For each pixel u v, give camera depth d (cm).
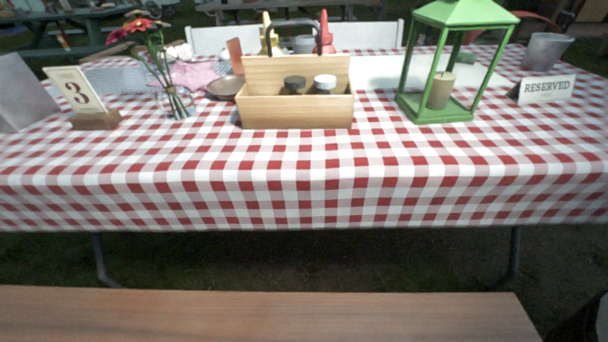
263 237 113.3
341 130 48.1
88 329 46.8
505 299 48.7
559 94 54.9
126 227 48.6
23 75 51.8
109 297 51.6
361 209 44.2
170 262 104.8
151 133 49.8
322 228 48.4
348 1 231.2
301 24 42.1
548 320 82.4
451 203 43.1
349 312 48.0
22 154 45.4
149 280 98.8
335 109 45.4
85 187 39.8
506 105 54.3
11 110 50.3
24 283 98.8
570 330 54.4
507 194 41.6
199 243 111.9
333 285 95.0
